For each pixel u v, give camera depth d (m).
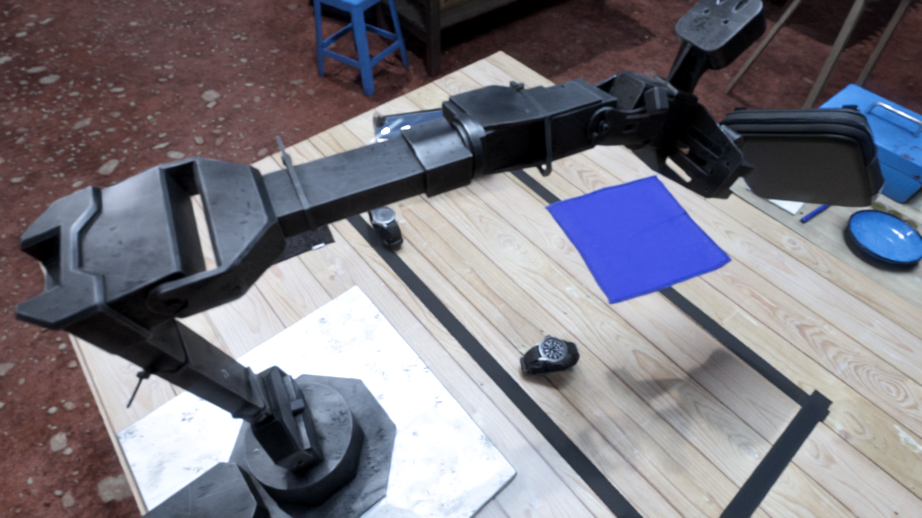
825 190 0.491
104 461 1.439
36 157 2.223
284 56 2.775
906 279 0.905
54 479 1.405
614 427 0.674
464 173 0.329
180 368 0.335
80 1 3.125
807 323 0.782
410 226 0.891
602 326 0.771
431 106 1.113
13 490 1.384
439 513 0.589
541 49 2.877
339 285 0.809
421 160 0.315
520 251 0.861
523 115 0.333
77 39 2.849
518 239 0.877
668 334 0.765
